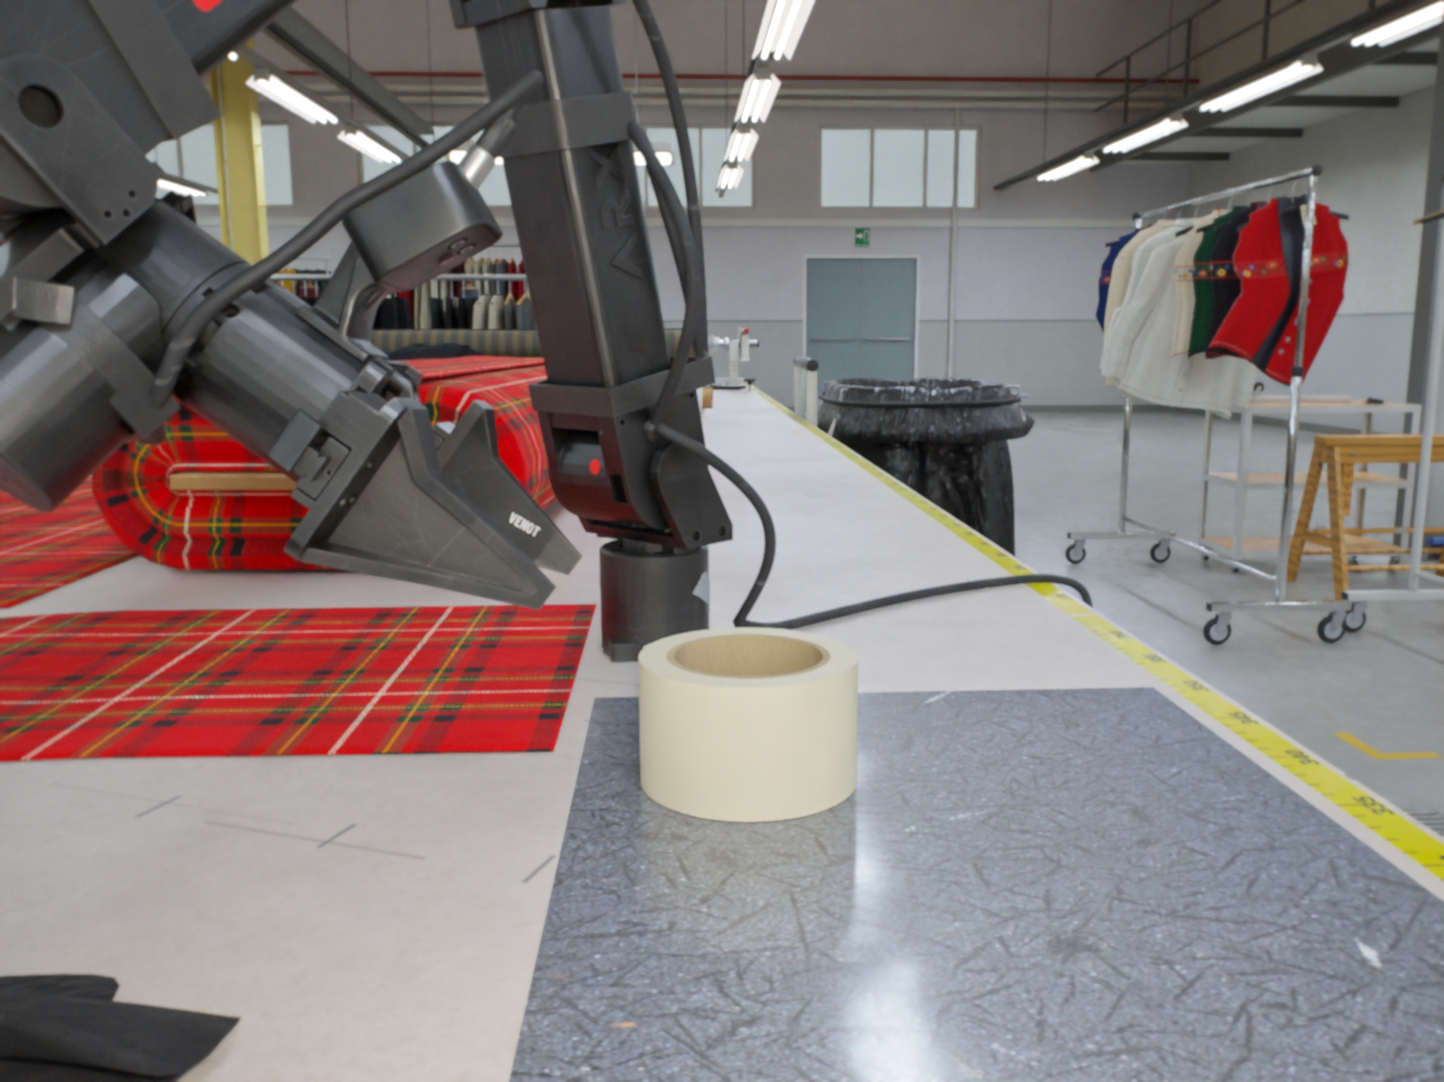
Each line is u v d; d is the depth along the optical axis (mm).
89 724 522
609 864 384
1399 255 11282
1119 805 431
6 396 373
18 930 344
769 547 617
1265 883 370
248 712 538
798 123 15448
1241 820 417
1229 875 375
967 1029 292
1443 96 5447
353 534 392
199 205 15295
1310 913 350
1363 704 3405
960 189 15811
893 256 15795
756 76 7977
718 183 13420
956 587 784
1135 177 15800
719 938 337
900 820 418
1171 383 4616
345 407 361
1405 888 366
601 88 546
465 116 15210
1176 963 323
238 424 417
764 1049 284
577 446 604
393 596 784
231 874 379
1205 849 394
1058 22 15409
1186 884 369
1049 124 15622
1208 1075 274
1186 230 4393
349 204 415
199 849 398
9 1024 234
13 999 272
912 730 513
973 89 15494
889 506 1190
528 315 5810
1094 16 15420
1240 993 308
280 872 381
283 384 410
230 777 463
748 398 3232
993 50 15424
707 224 15545
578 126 534
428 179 408
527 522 489
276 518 843
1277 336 4055
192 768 473
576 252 552
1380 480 5246
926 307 15943
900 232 15756
